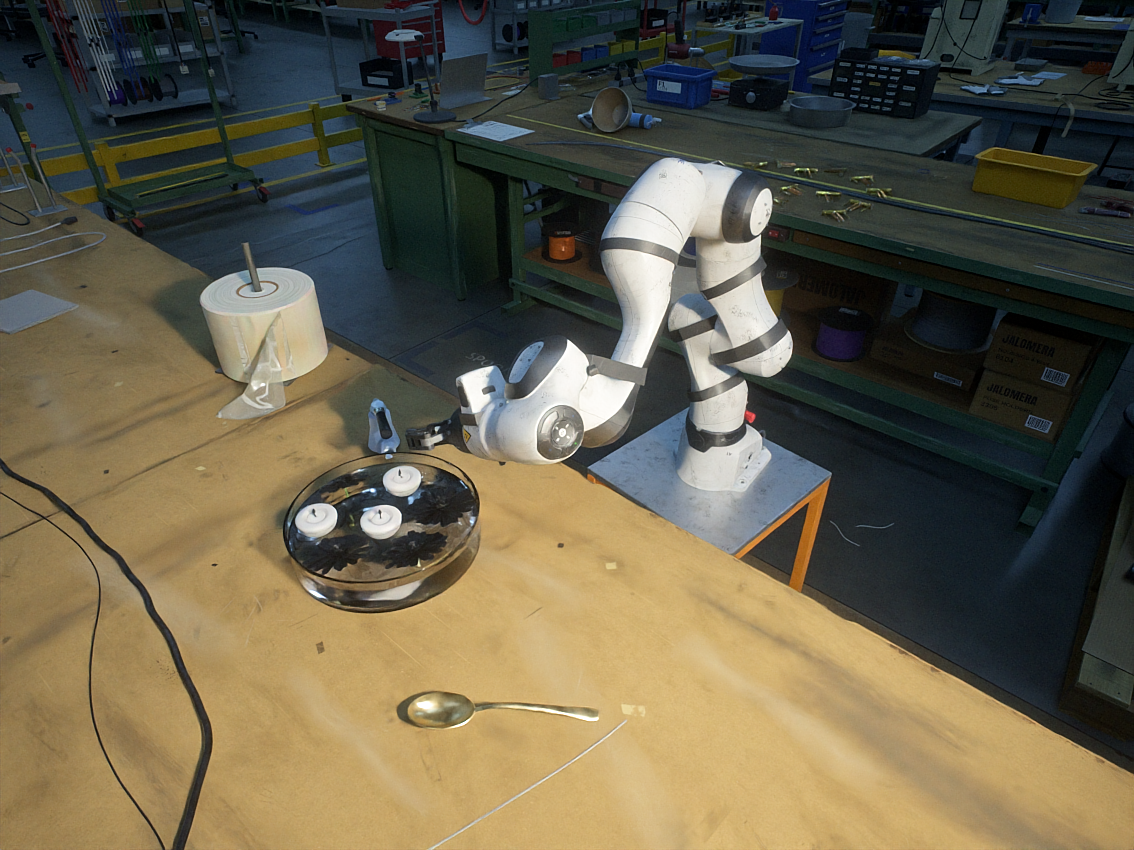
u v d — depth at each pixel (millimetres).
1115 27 6148
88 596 1118
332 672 1004
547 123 3427
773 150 3043
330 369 1672
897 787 875
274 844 826
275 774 890
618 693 975
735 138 3197
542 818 845
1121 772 893
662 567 1157
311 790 874
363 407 1525
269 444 1423
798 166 2862
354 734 930
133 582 1130
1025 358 2337
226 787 878
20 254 2204
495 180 3870
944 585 2291
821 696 972
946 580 2308
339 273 4209
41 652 1038
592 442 1029
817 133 3248
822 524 2511
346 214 4990
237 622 1075
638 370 1048
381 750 913
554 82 3818
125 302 1949
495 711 955
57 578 1148
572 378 960
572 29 3968
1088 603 2225
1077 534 2473
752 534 1450
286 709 960
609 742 919
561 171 3038
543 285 4073
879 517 2539
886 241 2256
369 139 3831
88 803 867
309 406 1529
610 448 2862
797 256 3038
